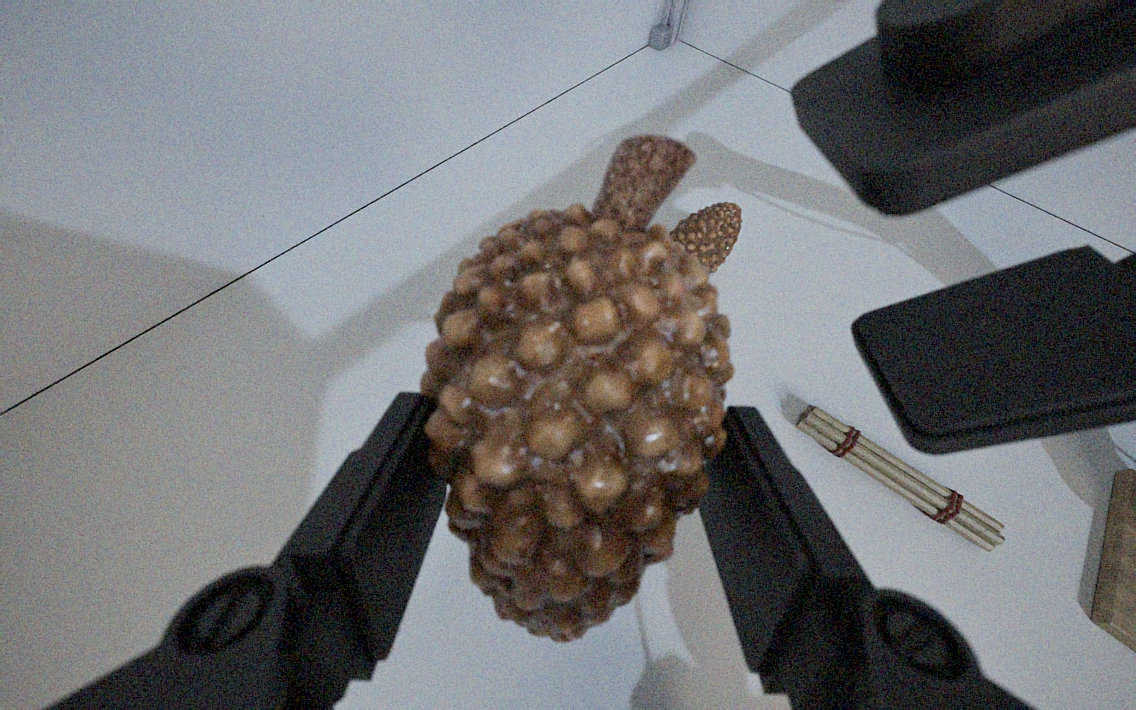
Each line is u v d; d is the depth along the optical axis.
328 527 0.058
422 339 0.408
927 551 0.338
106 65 0.278
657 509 0.068
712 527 0.091
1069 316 0.069
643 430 0.063
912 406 0.074
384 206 0.494
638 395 0.066
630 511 0.068
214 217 0.380
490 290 0.067
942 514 0.333
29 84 0.259
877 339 0.085
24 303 0.318
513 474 0.065
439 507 0.096
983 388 0.070
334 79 0.386
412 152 0.497
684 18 0.708
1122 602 0.316
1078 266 0.073
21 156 0.274
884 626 0.053
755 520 0.071
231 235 0.400
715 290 0.080
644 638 0.297
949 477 0.370
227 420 0.357
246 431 0.353
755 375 0.410
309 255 0.451
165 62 0.298
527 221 0.080
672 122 0.615
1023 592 0.328
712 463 0.093
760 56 0.673
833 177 0.573
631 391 0.062
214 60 0.316
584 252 0.069
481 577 0.079
